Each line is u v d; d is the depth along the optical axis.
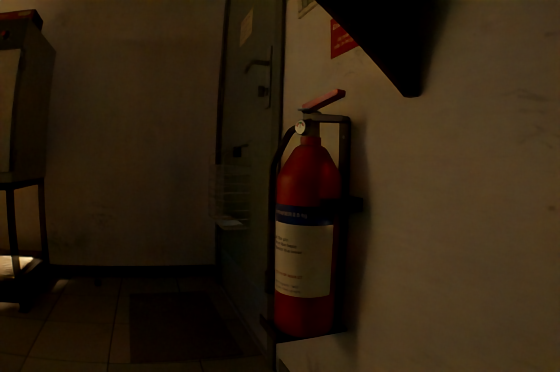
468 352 0.384
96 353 1.025
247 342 1.281
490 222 0.377
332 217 0.640
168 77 1.946
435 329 0.451
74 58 1.714
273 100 1.069
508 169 0.352
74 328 1.171
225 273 1.800
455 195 0.436
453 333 0.417
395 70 0.481
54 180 1.725
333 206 0.625
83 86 1.755
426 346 0.464
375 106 0.610
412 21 0.492
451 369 0.407
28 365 0.809
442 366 0.425
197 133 2.036
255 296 1.292
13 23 1.061
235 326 1.421
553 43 0.271
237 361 1.129
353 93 0.678
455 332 0.413
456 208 0.433
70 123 1.743
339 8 0.443
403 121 0.539
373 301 0.605
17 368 0.766
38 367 0.821
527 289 0.313
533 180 0.317
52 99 1.684
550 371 0.255
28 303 1.279
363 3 0.457
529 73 0.311
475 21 0.378
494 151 0.372
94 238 1.836
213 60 2.038
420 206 0.503
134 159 1.907
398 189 0.553
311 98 0.857
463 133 0.420
